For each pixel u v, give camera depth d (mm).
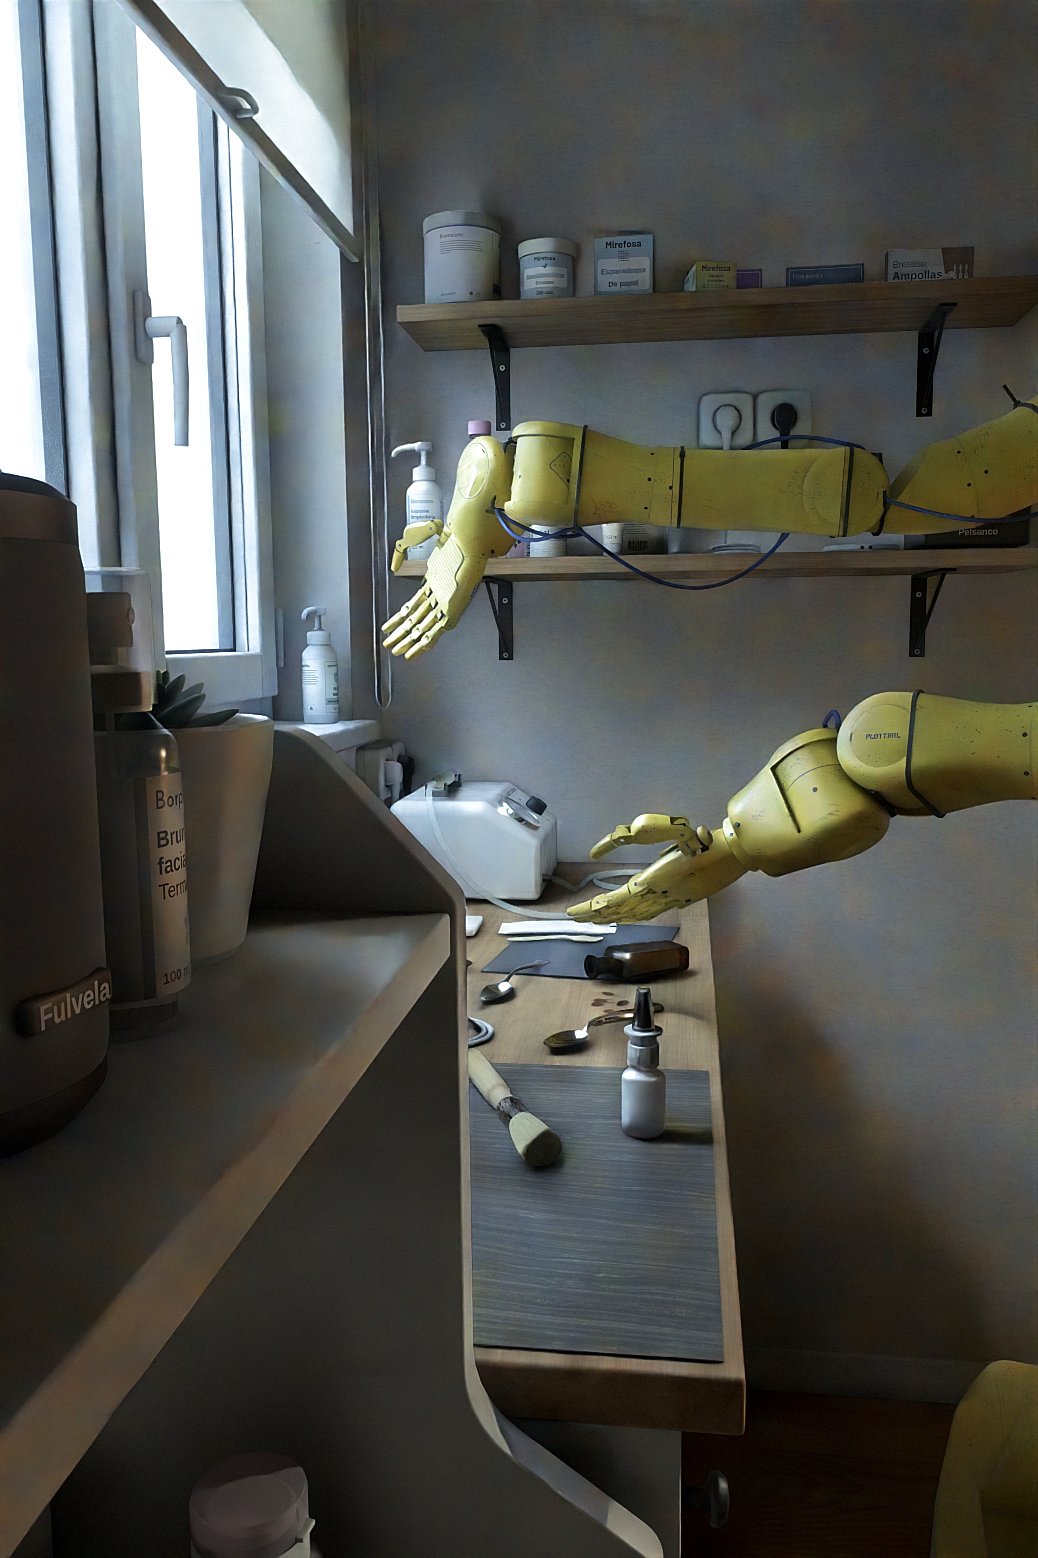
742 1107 1902
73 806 289
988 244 1700
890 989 1848
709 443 1748
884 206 1711
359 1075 384
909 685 1788
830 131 1709
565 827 1884
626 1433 591
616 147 1750
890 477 1756
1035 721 926
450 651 1874
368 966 446
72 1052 290
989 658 1768
